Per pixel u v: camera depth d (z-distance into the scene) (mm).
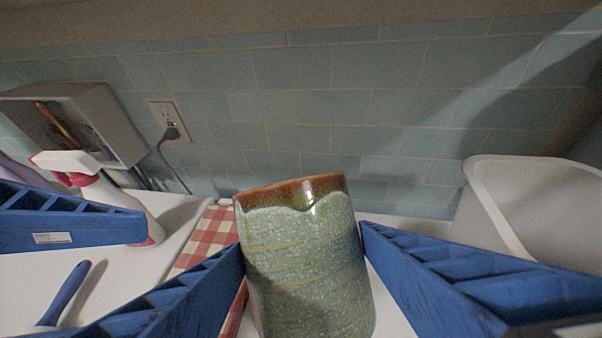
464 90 365
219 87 449
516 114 374
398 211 594
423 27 320
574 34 294
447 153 449
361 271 108
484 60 332
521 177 309
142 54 434
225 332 311
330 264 97
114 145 520
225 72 425
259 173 600
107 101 499
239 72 420
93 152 584
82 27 422
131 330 60
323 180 104
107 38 427
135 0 372
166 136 521
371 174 525
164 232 489
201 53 409
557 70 323
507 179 315
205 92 464
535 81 337
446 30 317
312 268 95
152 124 555
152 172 695
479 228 273
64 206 107
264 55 390
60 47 459
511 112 373
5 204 92
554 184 301
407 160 479
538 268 51
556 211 306
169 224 521
